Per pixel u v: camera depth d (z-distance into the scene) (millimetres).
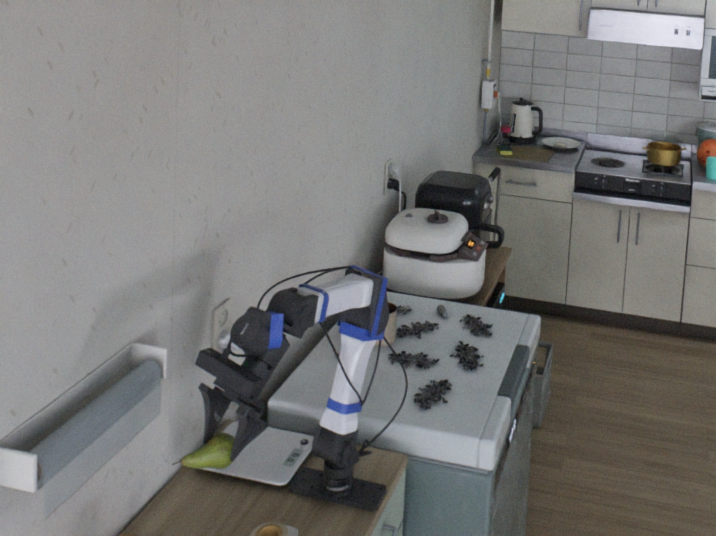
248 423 1433
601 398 3673
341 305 1662
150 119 1604
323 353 2246
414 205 3396
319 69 2363
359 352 1730
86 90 1420
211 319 1887
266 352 1492
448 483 1937
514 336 2403
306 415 1999
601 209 4262
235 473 1760
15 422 1319
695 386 3818
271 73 2078
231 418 2017
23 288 1313
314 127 2361
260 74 2023
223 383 1444
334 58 2463
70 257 1414
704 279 4182
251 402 1446
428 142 3526
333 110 2486
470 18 4086
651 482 3134
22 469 1261
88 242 1456
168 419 1747
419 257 2720
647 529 2886
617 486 3099
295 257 2305
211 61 1801
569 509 2961
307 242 2376
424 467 1947
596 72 4766
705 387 3815
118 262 1542
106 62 1465
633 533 2863
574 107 4808
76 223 1422
